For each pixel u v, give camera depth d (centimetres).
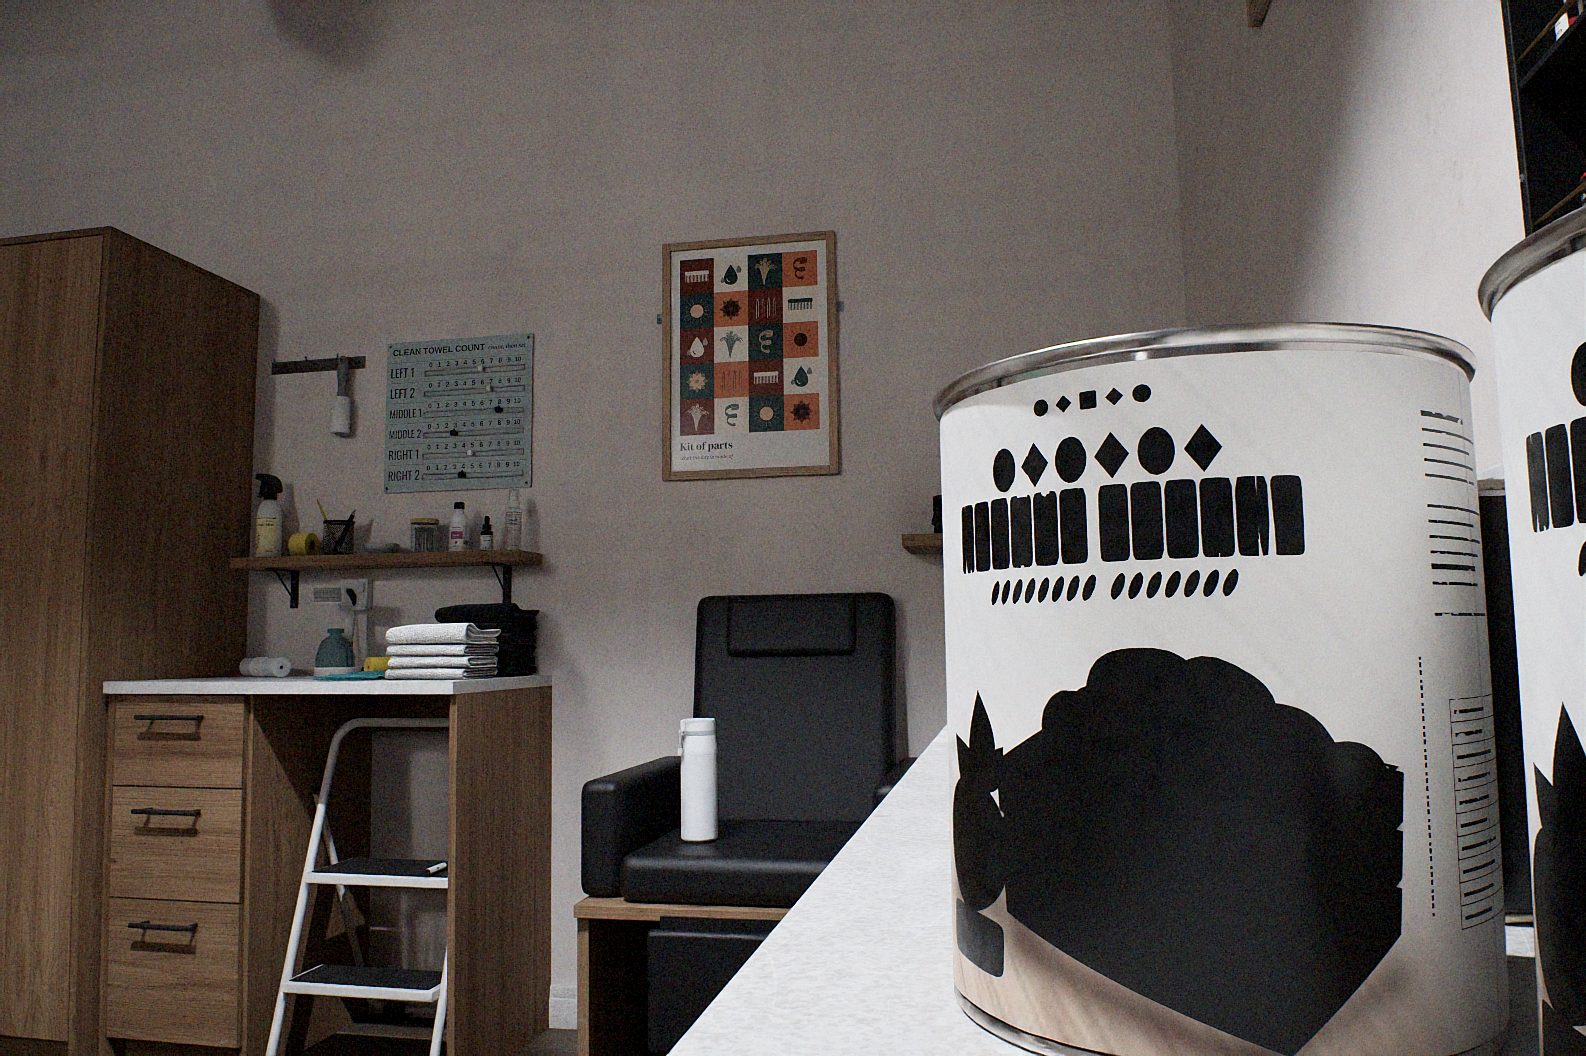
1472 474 19.6
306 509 320.9
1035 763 19.2
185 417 298.6
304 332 326.7
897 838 40.7
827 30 305.8
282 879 269.3
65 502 268.6
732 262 302.9
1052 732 19.0
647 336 306.7
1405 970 17.2
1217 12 225.0
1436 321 116.9
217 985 254.3
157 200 341.1
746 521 296.5
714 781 242.2
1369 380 18.1
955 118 296.7
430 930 301.6
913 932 27.3
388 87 329.6
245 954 255.8
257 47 339.8
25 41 357.3
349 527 308.4
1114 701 18.3
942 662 283.5
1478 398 107.0
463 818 250.8
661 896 224.2
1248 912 17.2
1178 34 274.2
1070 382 19.2
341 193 329.0
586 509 305.0
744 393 298.7
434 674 260.6
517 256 316.3
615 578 301.6
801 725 275.2
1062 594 19.1
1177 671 17.9
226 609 312.4
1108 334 283.8
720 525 297.7
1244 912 17.2
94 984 260.8
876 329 295.1
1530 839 15.2
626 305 308.7
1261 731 17.4
